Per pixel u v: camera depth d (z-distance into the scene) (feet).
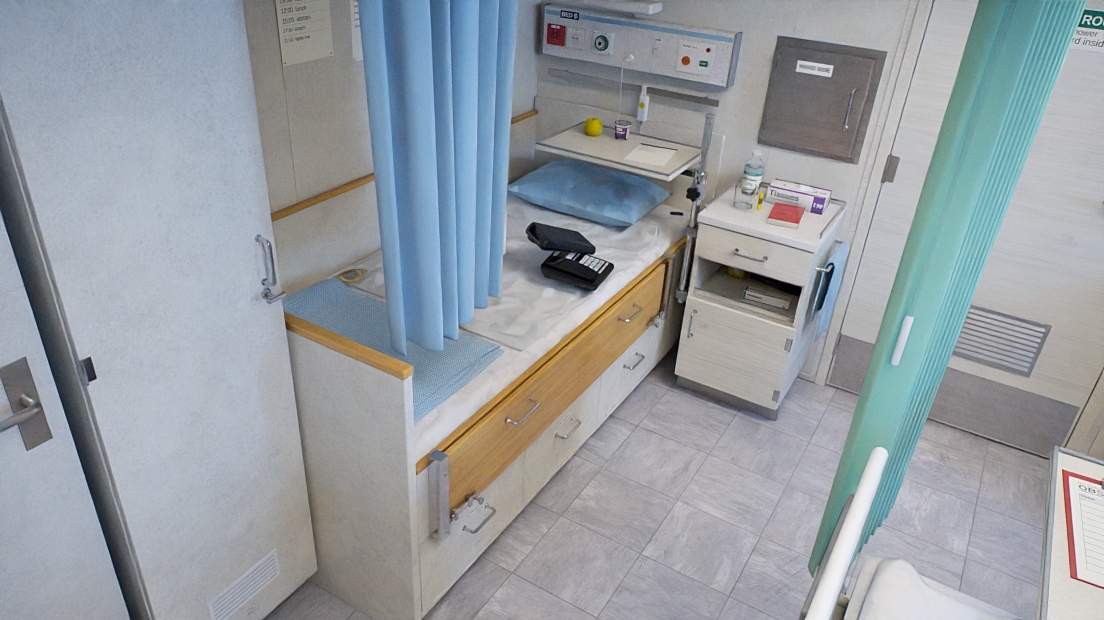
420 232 5.556
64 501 5.254
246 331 5.931
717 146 10.664
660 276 9.822
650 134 11.117
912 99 9.265
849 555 4.524
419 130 5.170
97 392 5.011
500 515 8.064
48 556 5.278
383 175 5.282
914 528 8.975
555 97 11.810
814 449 10.116
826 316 10.112
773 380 10.113
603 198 10.349
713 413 10.679
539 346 7.959
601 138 10.436
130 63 4.542
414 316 5.994
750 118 10.375
